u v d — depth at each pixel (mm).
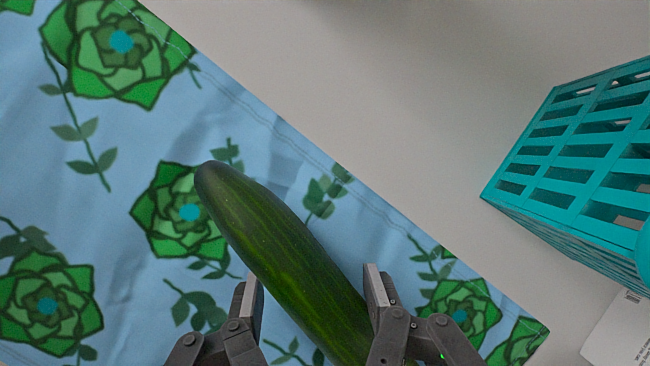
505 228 220
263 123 198
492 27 202
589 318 235
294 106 199
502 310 227
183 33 188
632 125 140
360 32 196
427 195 213
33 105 185
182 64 190
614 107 193
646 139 130
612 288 233
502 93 208
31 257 196
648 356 200
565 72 210
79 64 185
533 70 208
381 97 202
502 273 224
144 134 193
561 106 192
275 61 194
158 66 189
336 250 212
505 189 213
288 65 195
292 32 193
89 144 191
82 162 192
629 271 135
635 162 129
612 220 217
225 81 193
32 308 201
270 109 197
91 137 191
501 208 207
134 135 193
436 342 145
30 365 205
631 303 222
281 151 201
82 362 208
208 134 196
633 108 145
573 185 150
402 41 199
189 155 197
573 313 233
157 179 197
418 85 203
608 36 209
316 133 202
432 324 150
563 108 189
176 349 146
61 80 185
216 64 192
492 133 211
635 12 208
